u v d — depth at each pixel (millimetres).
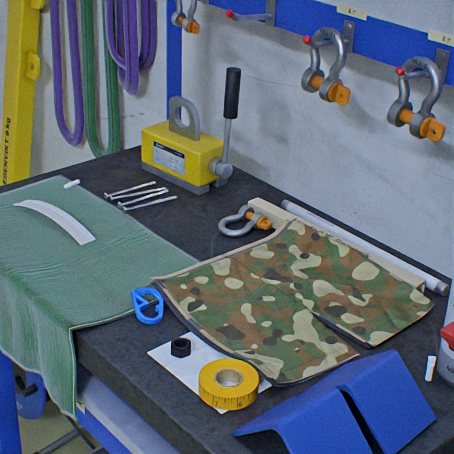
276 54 1392
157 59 1655
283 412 784
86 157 1993
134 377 882
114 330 953
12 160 2035
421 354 933
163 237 1142
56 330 964
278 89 1413
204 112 1588
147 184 1270
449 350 871
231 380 877
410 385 836
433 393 875
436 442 812
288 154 1441
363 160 1311
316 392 812
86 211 1197
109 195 1229
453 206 1203
